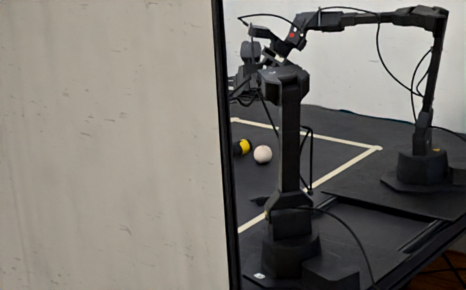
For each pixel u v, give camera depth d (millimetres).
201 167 1892
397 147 3096
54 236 2176
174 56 1864
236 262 1947
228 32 3680
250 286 2338
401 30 3305
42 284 2251
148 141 1952
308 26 2795
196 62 1828
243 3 3616
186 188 1934
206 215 1916
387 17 2741
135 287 2086
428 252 2568
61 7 1980
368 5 3331
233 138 3291
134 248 2048
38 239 2218
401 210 2695
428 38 3243
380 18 2747
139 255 2039
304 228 2375
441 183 2813
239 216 2751
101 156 2036
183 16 1826
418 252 2526
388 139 3235
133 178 1990
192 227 1955
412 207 2700
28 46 2063
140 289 2071
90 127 2027
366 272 2381
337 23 2779
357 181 2871
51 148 2118
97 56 1966
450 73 3241
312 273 2278
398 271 2456
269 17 3557
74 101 2028
